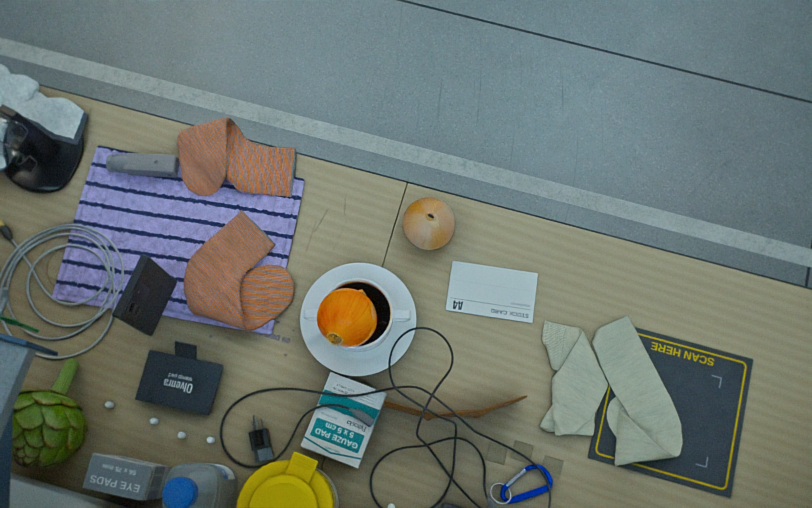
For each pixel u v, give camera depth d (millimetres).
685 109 2170
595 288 1148
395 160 2124
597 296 1145
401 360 1118
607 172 2119
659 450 1064
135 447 1084
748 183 2113
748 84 2192
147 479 988
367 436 1062
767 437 1093
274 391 1105
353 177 1192
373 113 2161
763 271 2048
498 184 2107
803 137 2150
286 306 1131
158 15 2238
